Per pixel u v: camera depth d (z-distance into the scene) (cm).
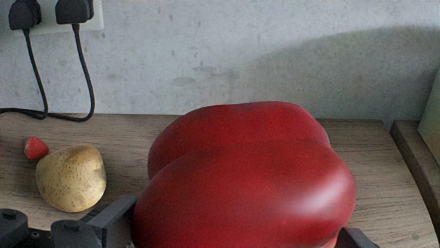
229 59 46.1
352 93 49.3
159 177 10.9
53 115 49.1
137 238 10.0
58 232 7.7
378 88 48.7
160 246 9.5
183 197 9.9
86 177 33.5
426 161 43.5
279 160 10.9
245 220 9.6
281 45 44.8
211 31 43.7
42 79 47.4
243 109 12.6
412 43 43.9
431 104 44.8
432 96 44.5
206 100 50.1
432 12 40.4
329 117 52.0
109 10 41.5
